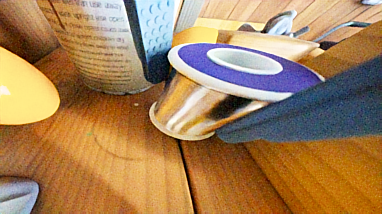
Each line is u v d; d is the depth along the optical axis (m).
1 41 0.126
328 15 0.691
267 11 0.680
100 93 0.126
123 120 0.103
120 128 0.097
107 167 0.075
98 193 0.066
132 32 0.050
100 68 0.092
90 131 0.093
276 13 0.688
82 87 0.131
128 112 0.110
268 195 0.071
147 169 0.076
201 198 0.068
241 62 0.061
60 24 0.067
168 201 0.065
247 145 0.090
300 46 0.128
